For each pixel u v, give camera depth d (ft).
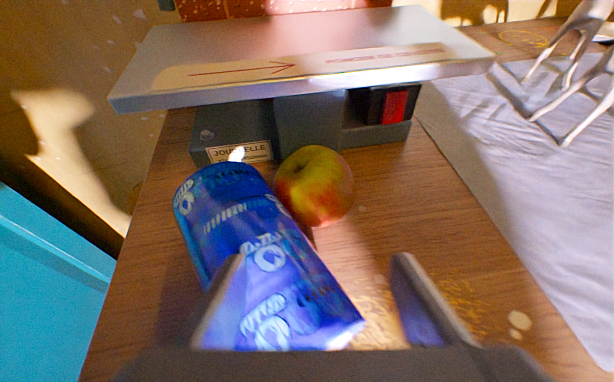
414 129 1.107
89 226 2.841
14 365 1.603
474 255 0.731
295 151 0.765
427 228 0.791
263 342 0.388
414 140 1.060
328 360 0.190
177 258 0.742
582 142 1.026
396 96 0.876
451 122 1.126
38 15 1.435
